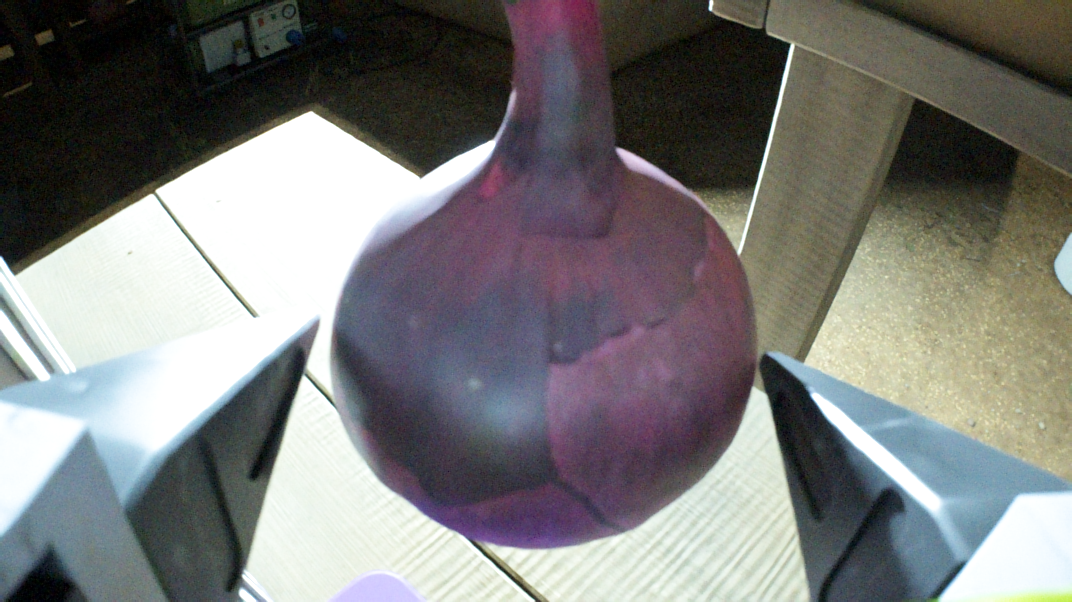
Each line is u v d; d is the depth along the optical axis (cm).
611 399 7.8
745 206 172.6
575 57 7.3
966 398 123.7
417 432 8.1
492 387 7.7
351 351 8.8
